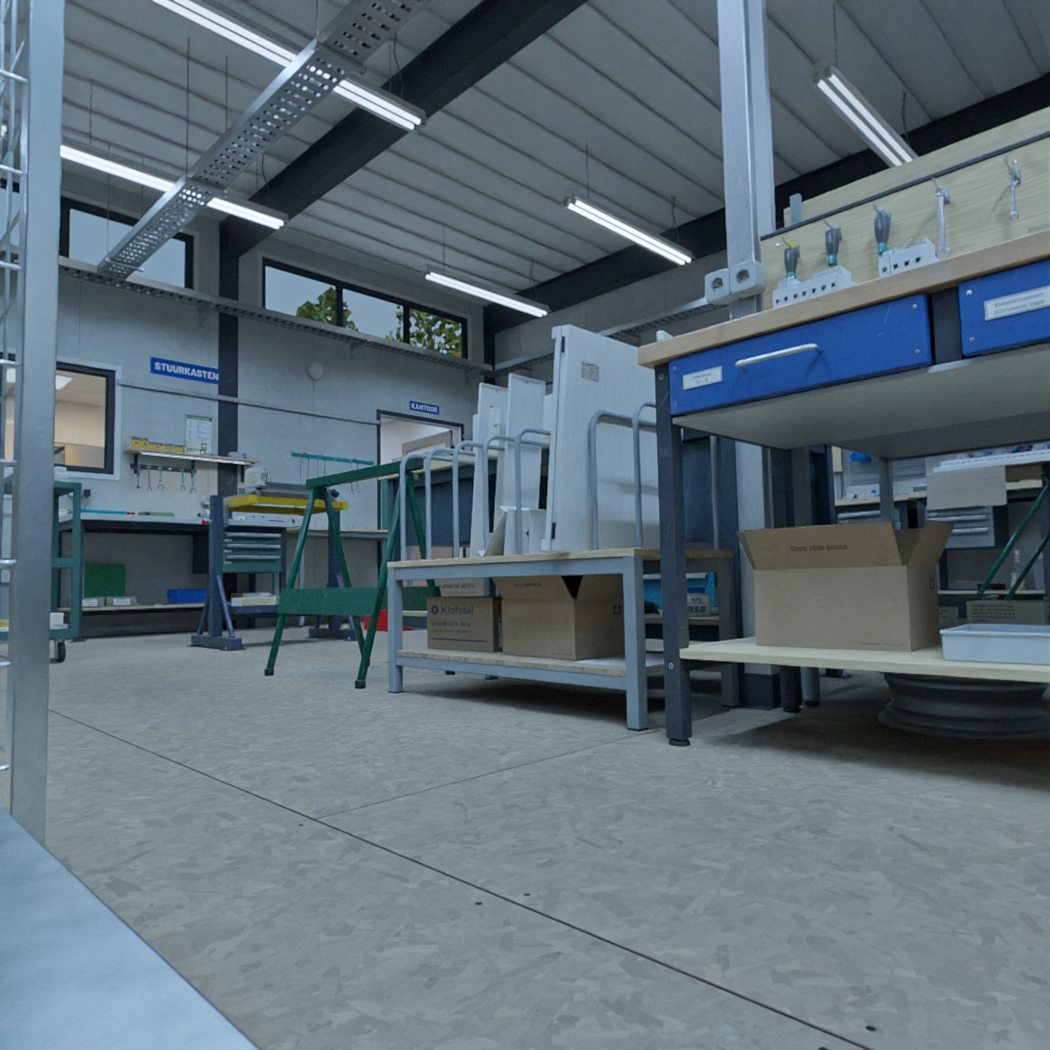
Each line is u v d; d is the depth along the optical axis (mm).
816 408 1486
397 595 2437
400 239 7118
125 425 6028
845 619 1496
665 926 753
